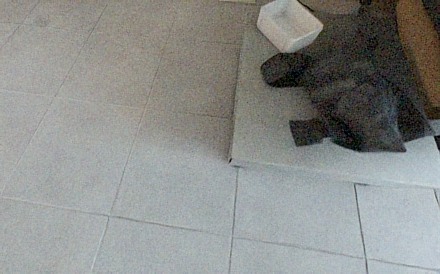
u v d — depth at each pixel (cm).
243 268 34.7
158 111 48.2
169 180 41.2
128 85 51.6
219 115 47.5
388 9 62.8
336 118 29.6
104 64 54.7
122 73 53.3
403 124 30.5
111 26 61.1
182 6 64.7
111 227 37.6
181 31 59.8
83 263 35.2
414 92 33.4
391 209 38.3
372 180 29.8
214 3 65.1
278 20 40.8
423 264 34.6
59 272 34.7
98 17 62.9
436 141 33.2
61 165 42.8
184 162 42.8
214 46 57.0
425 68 44.8
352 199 39.2
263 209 38.6
